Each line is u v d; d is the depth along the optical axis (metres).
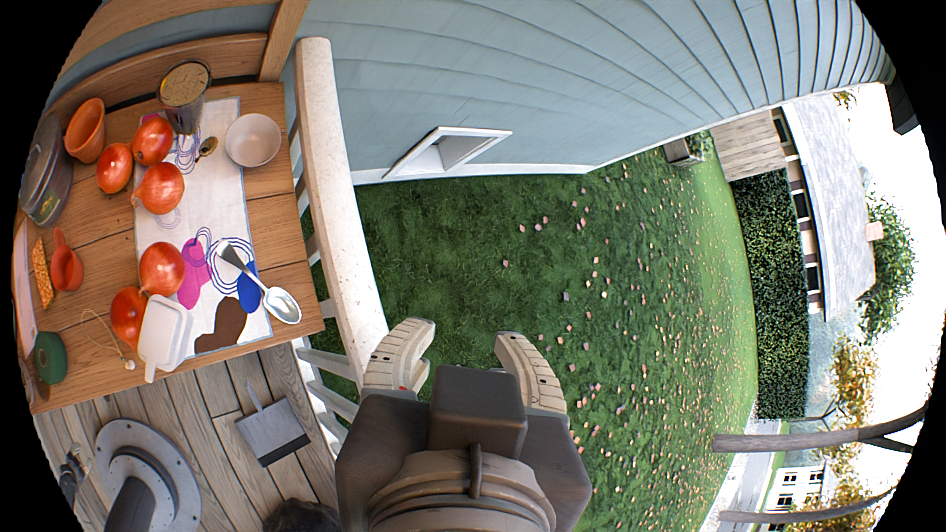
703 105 1.380
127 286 0.312
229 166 0.465
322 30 0.501
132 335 0.298
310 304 0.535
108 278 0.313
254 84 0.493
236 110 0.472
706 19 0.628
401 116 0.997
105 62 0.206
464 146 1.513
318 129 0.505
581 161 2.222
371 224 1.527
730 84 1.097
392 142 1.167
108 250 0.315
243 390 1.087
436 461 0.101
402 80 0.785
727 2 0.520
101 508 0.439
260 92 0.502
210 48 0.358
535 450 0.123
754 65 0.889
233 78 0.511
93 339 0.279
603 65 0.914
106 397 0.682
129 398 0.762
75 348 0.246
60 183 0.196
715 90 1.177
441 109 1.016
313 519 0.948
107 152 0.263
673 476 3.184
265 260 0.496
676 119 1.562
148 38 0.253
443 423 0.104
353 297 0.514
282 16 0.366
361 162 1.275
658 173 3.713
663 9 0.596
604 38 0.748
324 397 0.908
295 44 0.500
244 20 0.371
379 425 0.122
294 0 0.344
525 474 0.105
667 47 0.802
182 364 0.387
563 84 1.014
